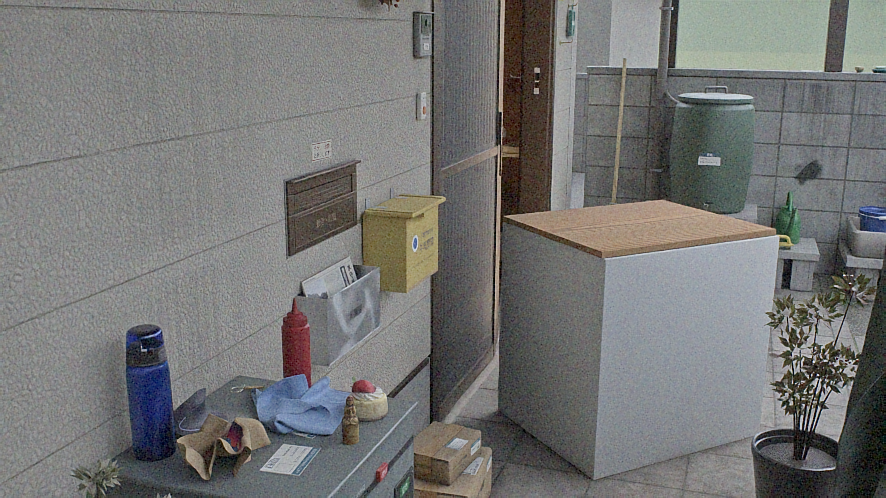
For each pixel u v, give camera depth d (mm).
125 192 1490
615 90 5626
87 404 1442
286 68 1973
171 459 1499
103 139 1426
